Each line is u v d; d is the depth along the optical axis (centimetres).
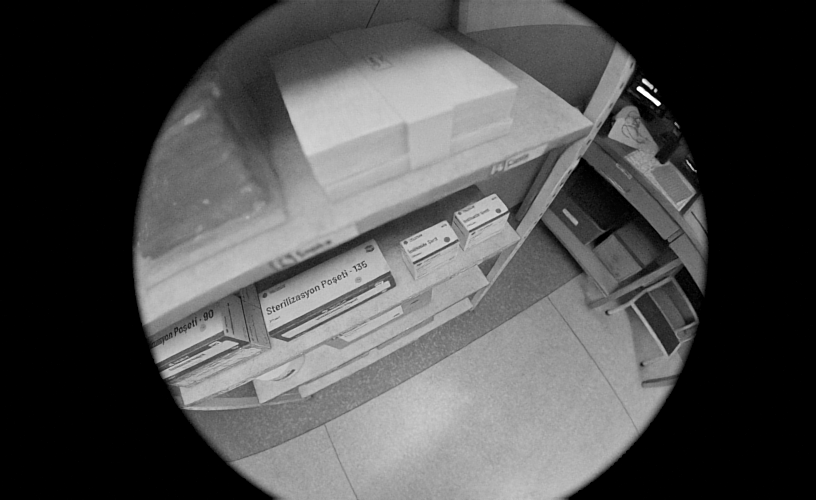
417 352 140.9
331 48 35.9
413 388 132.2
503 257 85.5
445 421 124.4
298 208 29.7
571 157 44.9
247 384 131.7
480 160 33.0
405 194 30.4
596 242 147.6
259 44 41.7
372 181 30.3
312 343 58.3
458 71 31.2
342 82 30.3
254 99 41.7
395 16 49.9
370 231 72.7
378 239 71.4
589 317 148.0
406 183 31.2
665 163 88.1
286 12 39.2
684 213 78.0
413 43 35.7
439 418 125.2
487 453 116.7
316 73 31.8
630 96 113.8
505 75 43.7
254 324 55.1
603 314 148.6
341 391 131.4
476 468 113.6
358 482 110.7
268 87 43.5
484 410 126.5
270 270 27.9
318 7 41.4
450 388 132.0
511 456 115.6
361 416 125.7
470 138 32.7
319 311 53.5
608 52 88.0
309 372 89.3
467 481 110.8
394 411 126.9
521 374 134.4
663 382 109.7
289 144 35.2
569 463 111.7
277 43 43.5
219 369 52.5
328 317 58.6
